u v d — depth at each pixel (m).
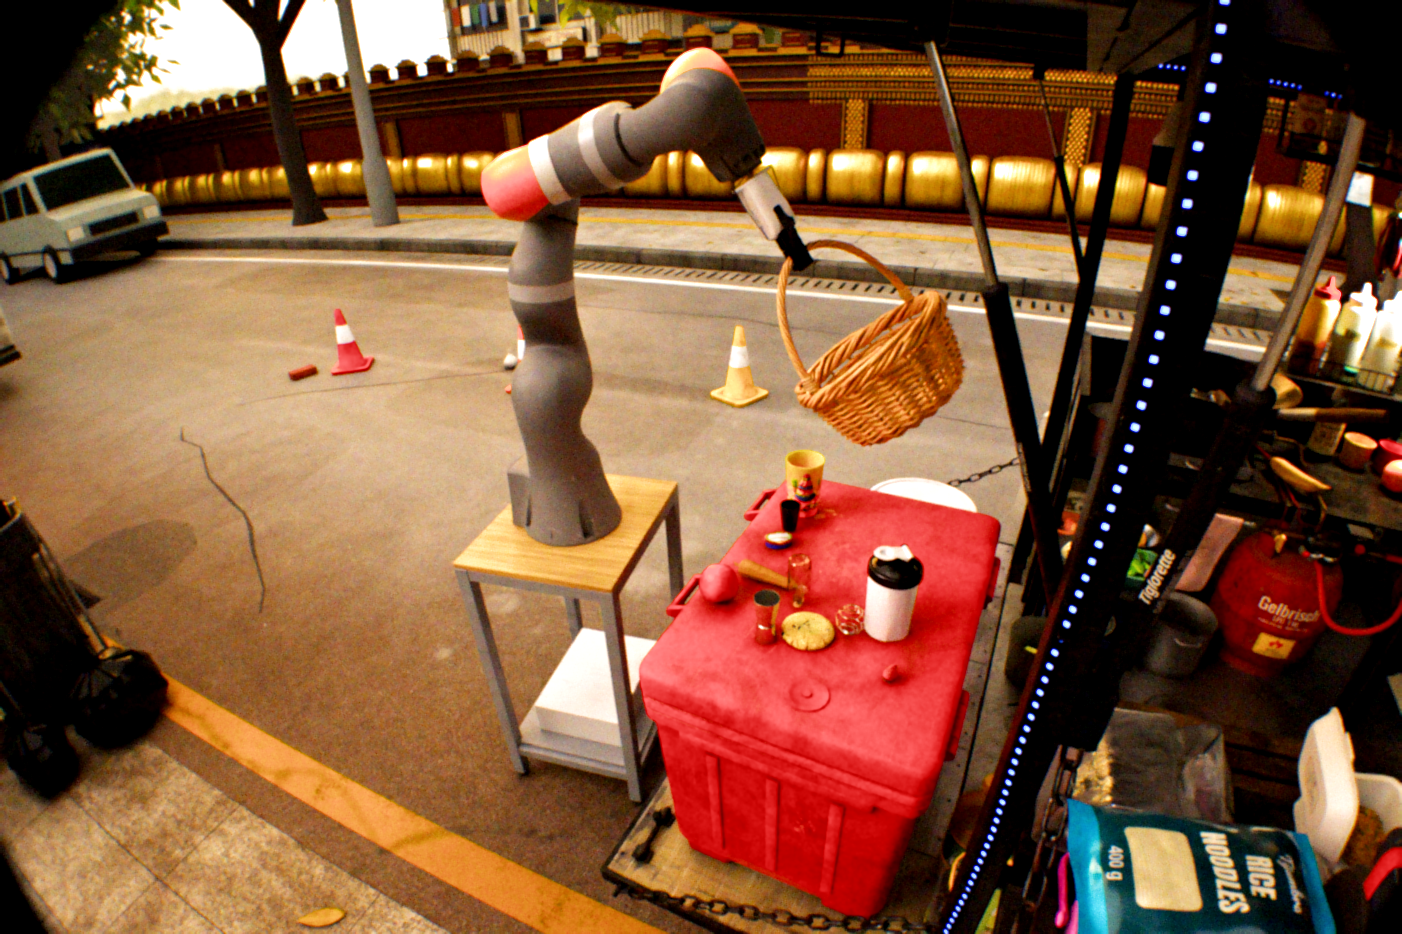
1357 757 1.469
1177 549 0.460
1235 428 0.379
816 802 1.078
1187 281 0.426
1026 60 1.579
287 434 4.069
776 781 1.092
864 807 1.010
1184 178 0.398
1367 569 1.673
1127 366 0.490
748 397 4.252
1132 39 0.629
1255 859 0.549
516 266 1.325
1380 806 0.729
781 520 1.403
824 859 1.156
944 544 1.357
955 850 1.241
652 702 1.117
